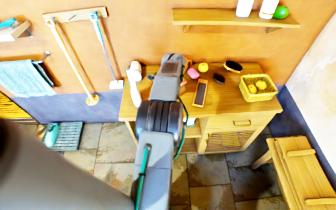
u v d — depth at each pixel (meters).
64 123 1.723
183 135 0.366
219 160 1.513
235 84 1.062
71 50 1.040
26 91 1.172
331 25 0.917
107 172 1.450
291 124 1.347
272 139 1.179
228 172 1.441
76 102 1.482
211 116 0.940
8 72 1.018
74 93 1.382
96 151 1.573
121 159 1.529
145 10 0.875
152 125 0.330
